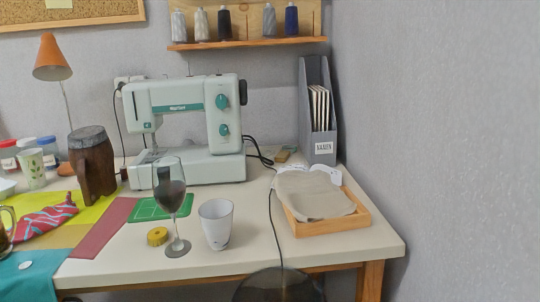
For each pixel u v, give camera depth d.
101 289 0.660
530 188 0.355
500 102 0.394
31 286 0.589
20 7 1.048
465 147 0.466
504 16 0.379
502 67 0.388
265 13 1.048
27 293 0.592
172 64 1.159
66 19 1.073
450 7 0.483
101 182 0.883
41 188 0.993
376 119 0.796
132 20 1.085
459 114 0.476
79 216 0.808
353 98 0.961
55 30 1.091
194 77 0.917
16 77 1.126
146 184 0.924
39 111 1.169
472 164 0.453
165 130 1.230
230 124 0.916
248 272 0.622
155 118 0.916
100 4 1.068
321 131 1.048
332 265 0.687
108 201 0.881
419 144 0.597
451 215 0.508
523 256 0.368
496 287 0.414
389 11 0.691
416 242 0.625
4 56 1.101
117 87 1.101
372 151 0.832
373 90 0.805
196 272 0.613
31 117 1.173
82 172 0.820
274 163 1.090
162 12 1.104
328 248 0.636
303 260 0.624
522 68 0.358
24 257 0.651
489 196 0.421
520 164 0.368
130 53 1.136
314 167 0.953
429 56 0.548
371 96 0.820
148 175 0.916
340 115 1.107
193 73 1.174
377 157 0.801
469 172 0.460
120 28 1.108
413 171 0.625
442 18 0.505
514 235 0.381
